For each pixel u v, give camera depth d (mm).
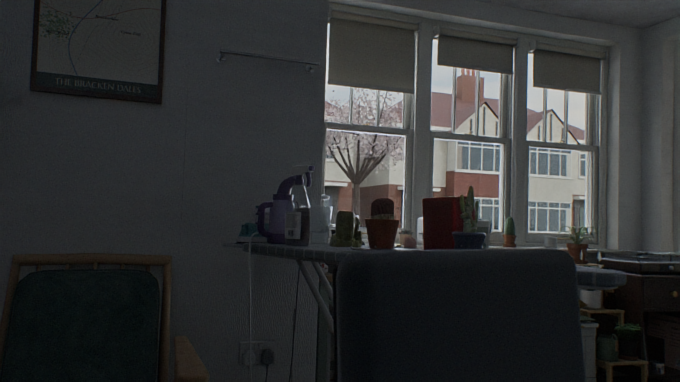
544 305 701
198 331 2161
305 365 2294
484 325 622
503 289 651
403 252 575
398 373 532
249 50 2272
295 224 1748
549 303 709
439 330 575
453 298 594
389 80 3444
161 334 1964
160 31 2140
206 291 2177
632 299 3382
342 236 1807
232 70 2246
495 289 642
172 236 2144
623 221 3892
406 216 3487
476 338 611
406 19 3522
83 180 2052
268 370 2244
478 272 626
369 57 3406
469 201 1358
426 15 3524
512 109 3766
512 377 643
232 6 2257
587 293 3364
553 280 720
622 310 3392
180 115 2173
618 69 3945
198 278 2169
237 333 2209
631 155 3939
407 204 3493
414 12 3480
